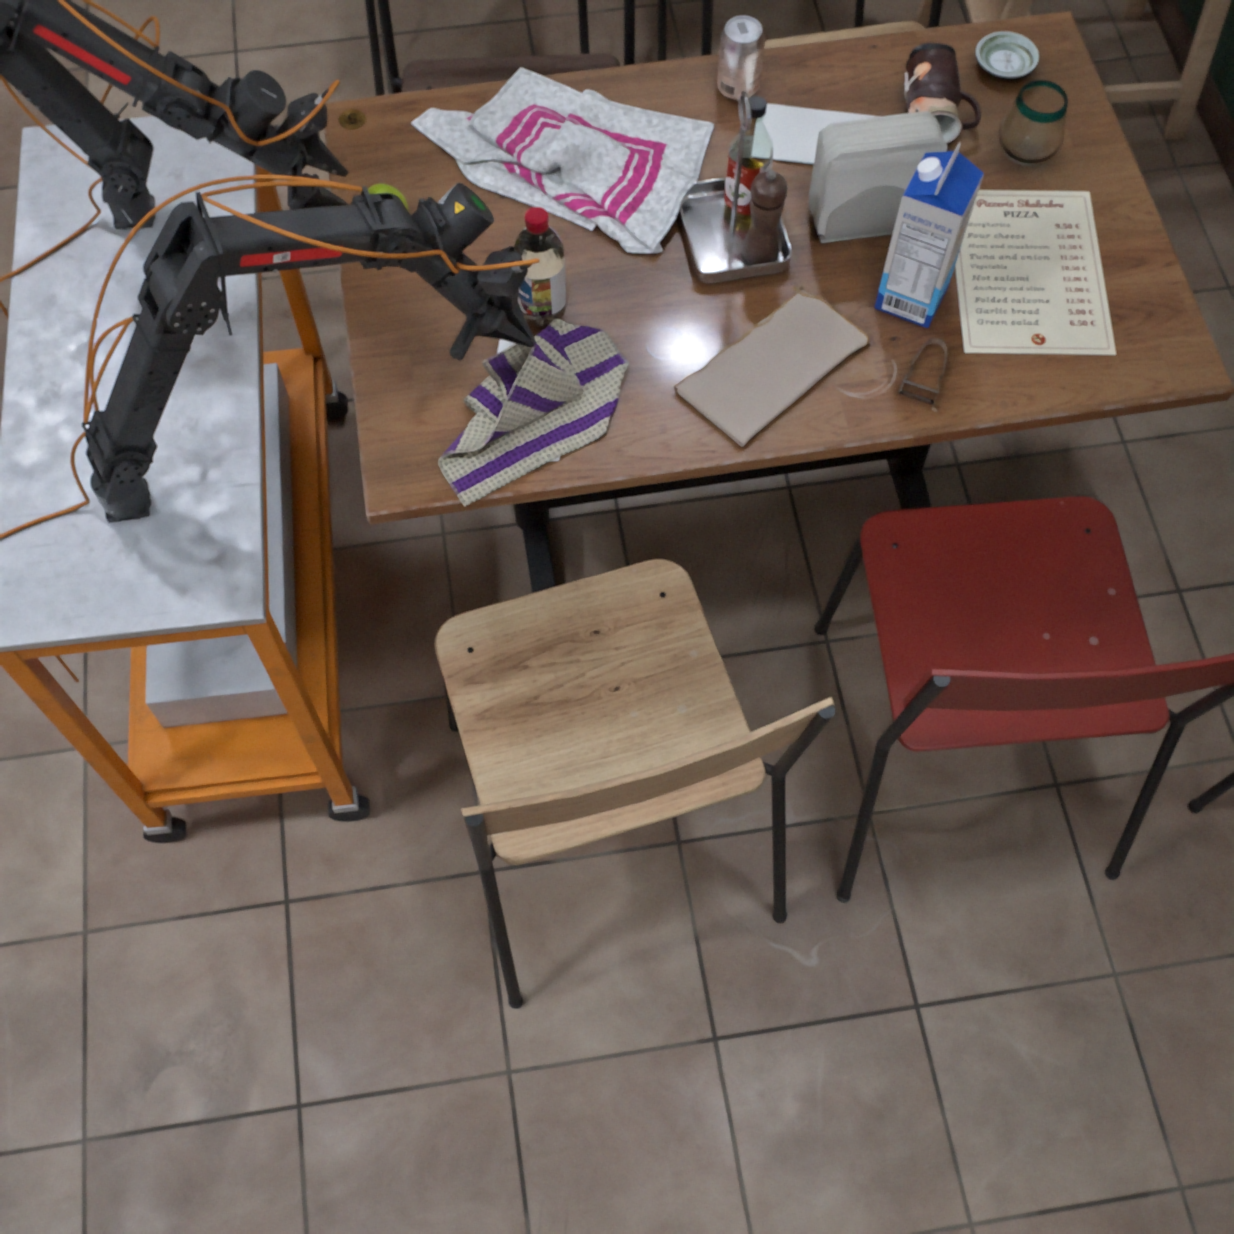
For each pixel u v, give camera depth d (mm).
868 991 2389
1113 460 2844
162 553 1852
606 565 2740
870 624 2686
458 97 2248
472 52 3329
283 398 2577
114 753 2182
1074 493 2810
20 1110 2305
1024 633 2170
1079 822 2517
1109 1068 2335
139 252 2067
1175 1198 2249
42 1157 2274
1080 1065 2337
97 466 1780
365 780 2550
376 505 1924
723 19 3376
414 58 3321
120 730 2591
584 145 2130
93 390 1745
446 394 2003
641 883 2469
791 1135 2290
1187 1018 2370
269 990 2389
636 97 2248
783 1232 2227
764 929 2434
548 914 2445
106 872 2477
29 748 2576
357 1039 2354
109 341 1999
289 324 2988
